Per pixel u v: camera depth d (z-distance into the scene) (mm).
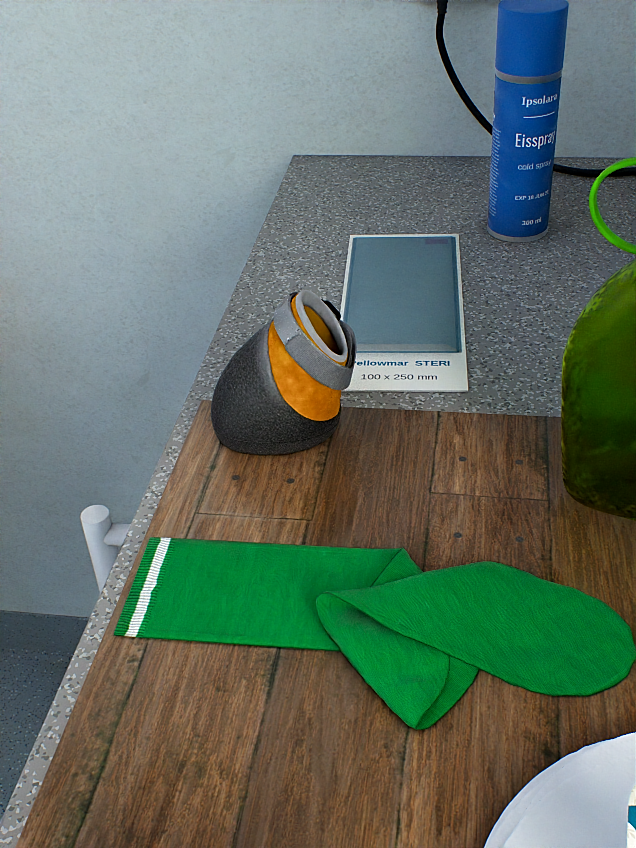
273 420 654
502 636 536
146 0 1028
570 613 549
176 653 545
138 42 1056
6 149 1155
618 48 985
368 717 505
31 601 1644
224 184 1140
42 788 483
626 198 967
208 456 681
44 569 1591
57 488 1476
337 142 1089
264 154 1110
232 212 1159
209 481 660
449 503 630
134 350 1302
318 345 627
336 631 537
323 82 1051
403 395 728
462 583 558
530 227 898
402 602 547
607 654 525
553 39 801
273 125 1088
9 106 1123
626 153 1047
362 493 642
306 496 643
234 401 657
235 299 853
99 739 503
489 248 901
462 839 450
